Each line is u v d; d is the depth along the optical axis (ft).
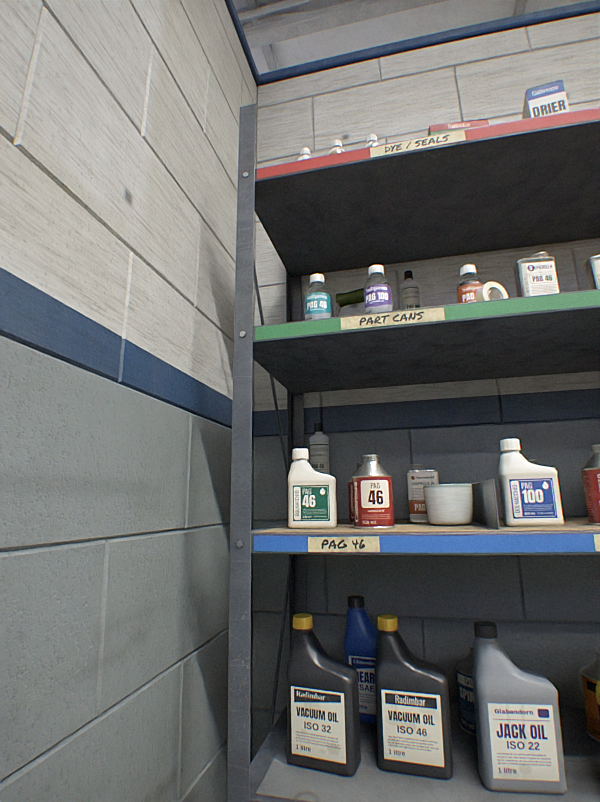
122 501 2.023
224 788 2.795
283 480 3.687
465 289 2.714
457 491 2.476
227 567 3.121
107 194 2.060
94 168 1.975
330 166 2.691
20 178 1.560
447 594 3.203
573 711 2.753
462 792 2.014
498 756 2.032
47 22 1.721
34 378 1.575
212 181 3.340
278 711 3.306
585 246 3.529
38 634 1.503
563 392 3.317
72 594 1.675
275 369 3.074
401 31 8.433
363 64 4.459
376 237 3.428
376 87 4.354
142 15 2.456
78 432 1.776
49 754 1.498
